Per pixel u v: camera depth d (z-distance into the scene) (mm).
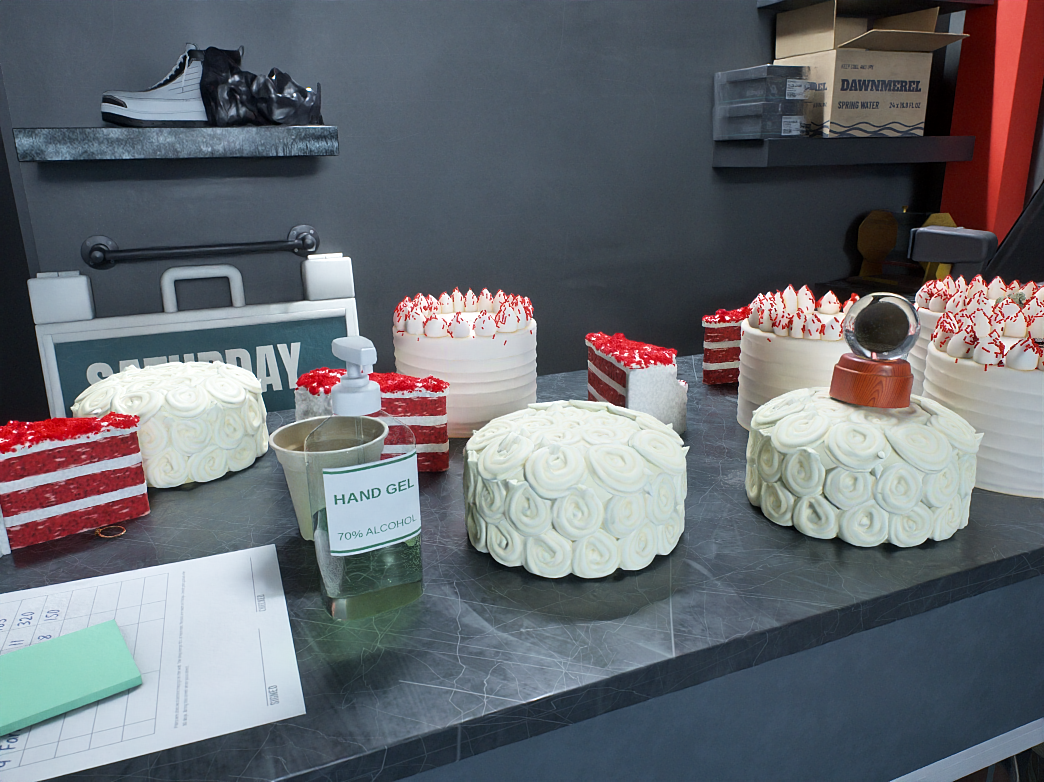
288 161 1909
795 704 544
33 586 578
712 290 2496
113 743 419
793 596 544
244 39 1806
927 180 2731
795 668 535
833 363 789
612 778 493
